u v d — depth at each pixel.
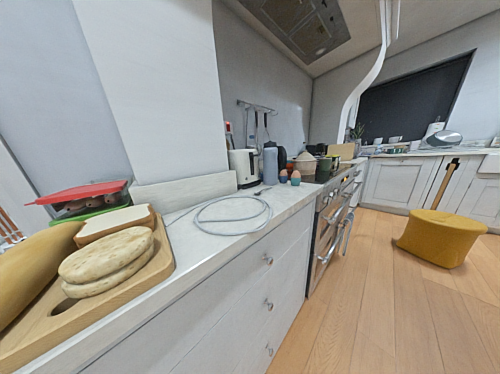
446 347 0.620
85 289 0.124
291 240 0.464
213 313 0.257
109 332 0.126
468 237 0.911
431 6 1.192
